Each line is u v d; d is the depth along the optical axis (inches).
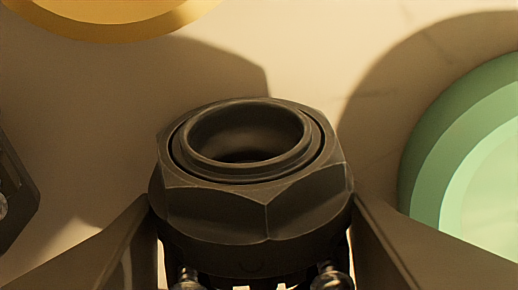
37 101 9.06
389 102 8.77
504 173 8.53
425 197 8.33
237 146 8.41
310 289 7.96
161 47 8.76
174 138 8.18
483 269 6.13
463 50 8.53
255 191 7.43
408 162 8.64
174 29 8.02
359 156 8.99
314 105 8.84
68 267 6.98
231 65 8.77
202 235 7.72
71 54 8.86
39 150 9.25
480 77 8.33
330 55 8.65
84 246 7.43
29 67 8.94
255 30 8.63
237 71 8.78
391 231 7.04
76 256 7.21
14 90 9.04
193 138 8.22
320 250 7.71
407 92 8.72
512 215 8.68
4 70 8.98
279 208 7.48
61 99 9.03
